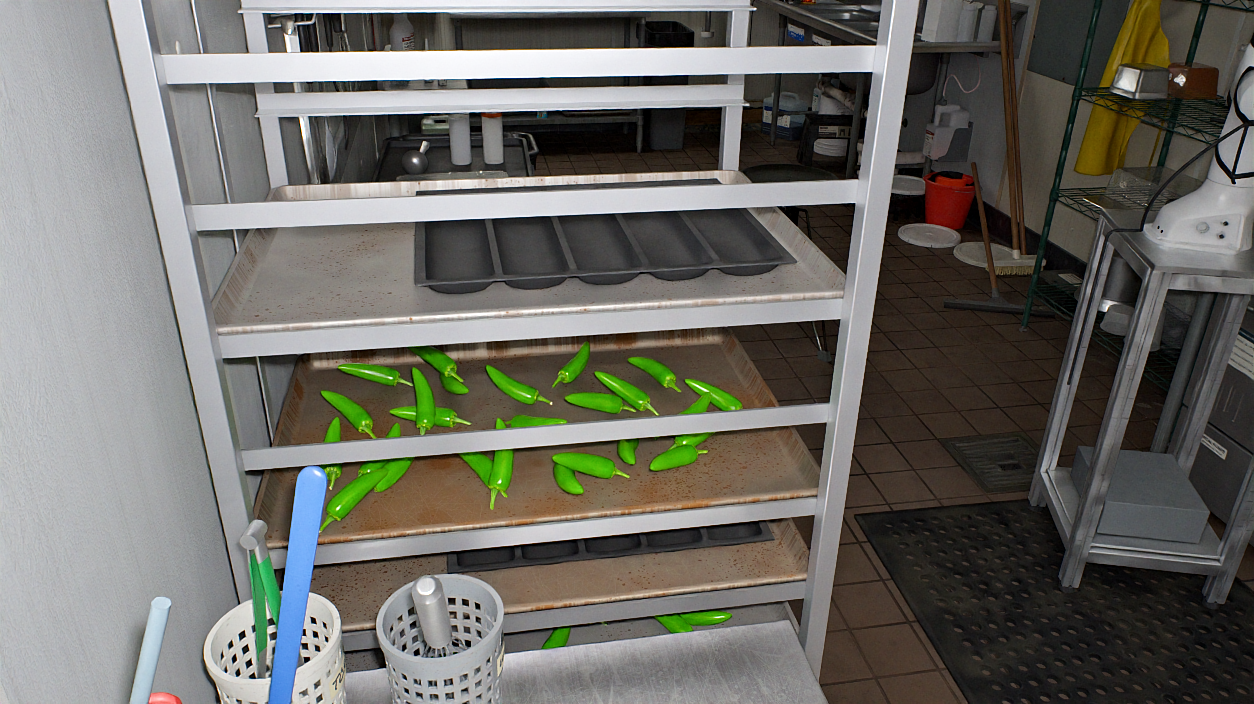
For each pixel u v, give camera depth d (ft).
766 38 21.620
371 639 3.491
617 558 3.970
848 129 18.900
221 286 3.161
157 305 2.897
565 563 3.935
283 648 2.358
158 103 2.464
